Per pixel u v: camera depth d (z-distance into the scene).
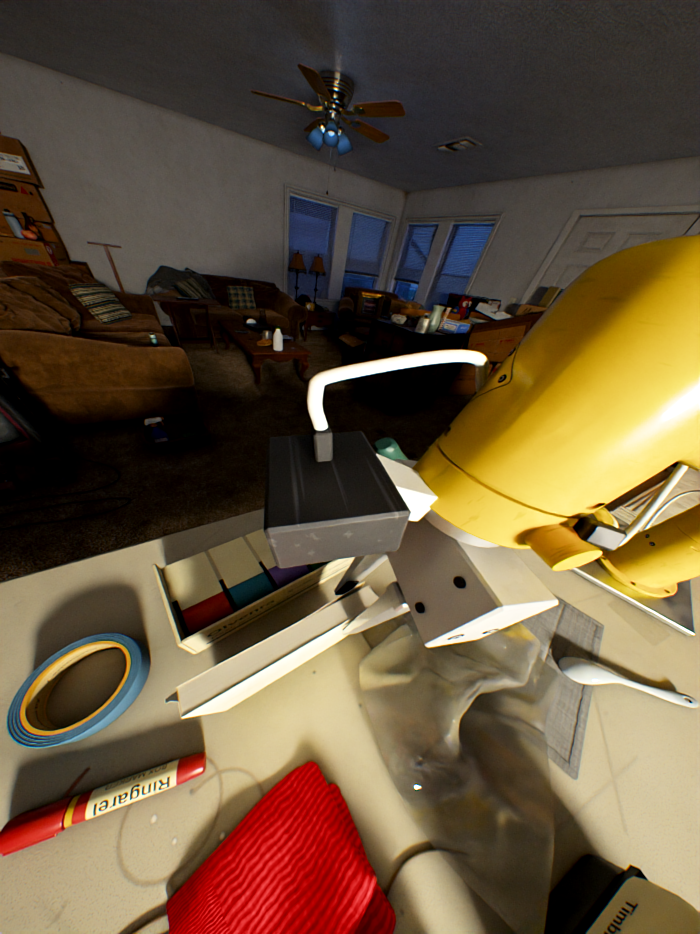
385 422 2.325
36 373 1.279
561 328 0.089
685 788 0.294
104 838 0.226
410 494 0.115
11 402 1.041
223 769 0.264
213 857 0.221
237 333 2.833
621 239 2.547
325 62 1.728
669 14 1.147
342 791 0.262
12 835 0.212
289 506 0.091
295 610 0.392
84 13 1.634
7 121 2.374
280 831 0.233
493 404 0.106
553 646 0.394
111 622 0.351
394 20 1.368
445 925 0.214
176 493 1.383
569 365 0.085
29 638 0.327
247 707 0.302
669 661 0.400
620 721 0.334
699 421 0.078
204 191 3.194
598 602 0.465
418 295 4.524
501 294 3.511
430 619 0.136
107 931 0.197
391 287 4.969
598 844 0.256
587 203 2.654
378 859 0.235
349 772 0.273
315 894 0.207
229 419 2.037
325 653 0.353
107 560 0.416
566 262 2.909
